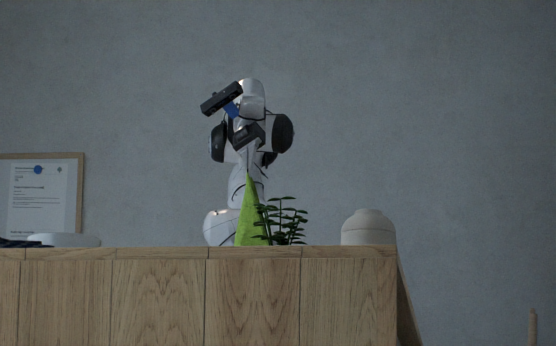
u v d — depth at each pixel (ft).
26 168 18.467
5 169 18.498
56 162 18.440
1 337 9.237
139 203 18.263
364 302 9.022
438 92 18.099
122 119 18.489
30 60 18.771
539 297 17.502
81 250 9.370
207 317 9.114
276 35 18.466
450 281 17.655
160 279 9.191
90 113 18.550
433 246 17.756
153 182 18.293
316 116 18.216
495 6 18.219
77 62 18.695
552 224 17.645
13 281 9.295
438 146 17.975
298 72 18.345
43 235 10.273
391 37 18.295
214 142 15.547
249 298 9.106
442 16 18.271
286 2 18.531
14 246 9.440
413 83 18.155
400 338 12.375
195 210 18.167
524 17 18.152
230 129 14.291
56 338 9.196
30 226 18.322
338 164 18.073
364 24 18.364
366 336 8.982
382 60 18.253
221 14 18.598
